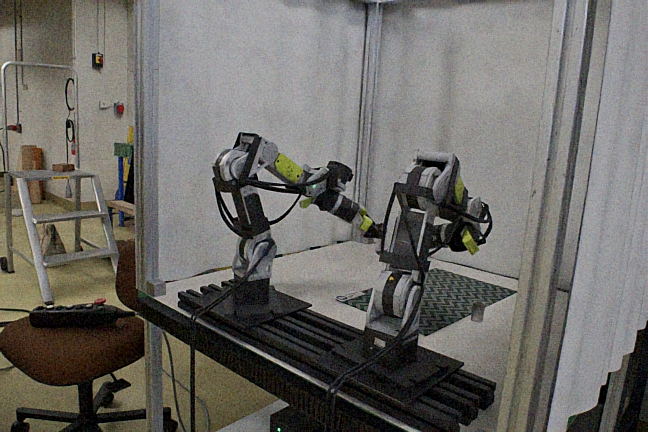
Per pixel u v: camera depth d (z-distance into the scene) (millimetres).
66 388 2229
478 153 1706
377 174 1987
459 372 927
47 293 3157
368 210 2030
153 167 1288
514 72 1594
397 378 863
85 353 1567
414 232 918
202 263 1531
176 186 1401
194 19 1357
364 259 1780
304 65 1694
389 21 1876
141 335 1736
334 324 1122
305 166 1262
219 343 1083
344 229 2025
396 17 1859
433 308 1342
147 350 1384
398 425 822
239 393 2295
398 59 1875
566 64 605
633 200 902
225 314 1097
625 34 632
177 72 1346
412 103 1847
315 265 1675
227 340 1099
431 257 2022
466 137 1722
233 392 2300
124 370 2423
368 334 920
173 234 1423
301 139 1743
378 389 842
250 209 1112
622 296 1004
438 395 855
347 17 1822
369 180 1989
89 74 5654
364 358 929
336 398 898
